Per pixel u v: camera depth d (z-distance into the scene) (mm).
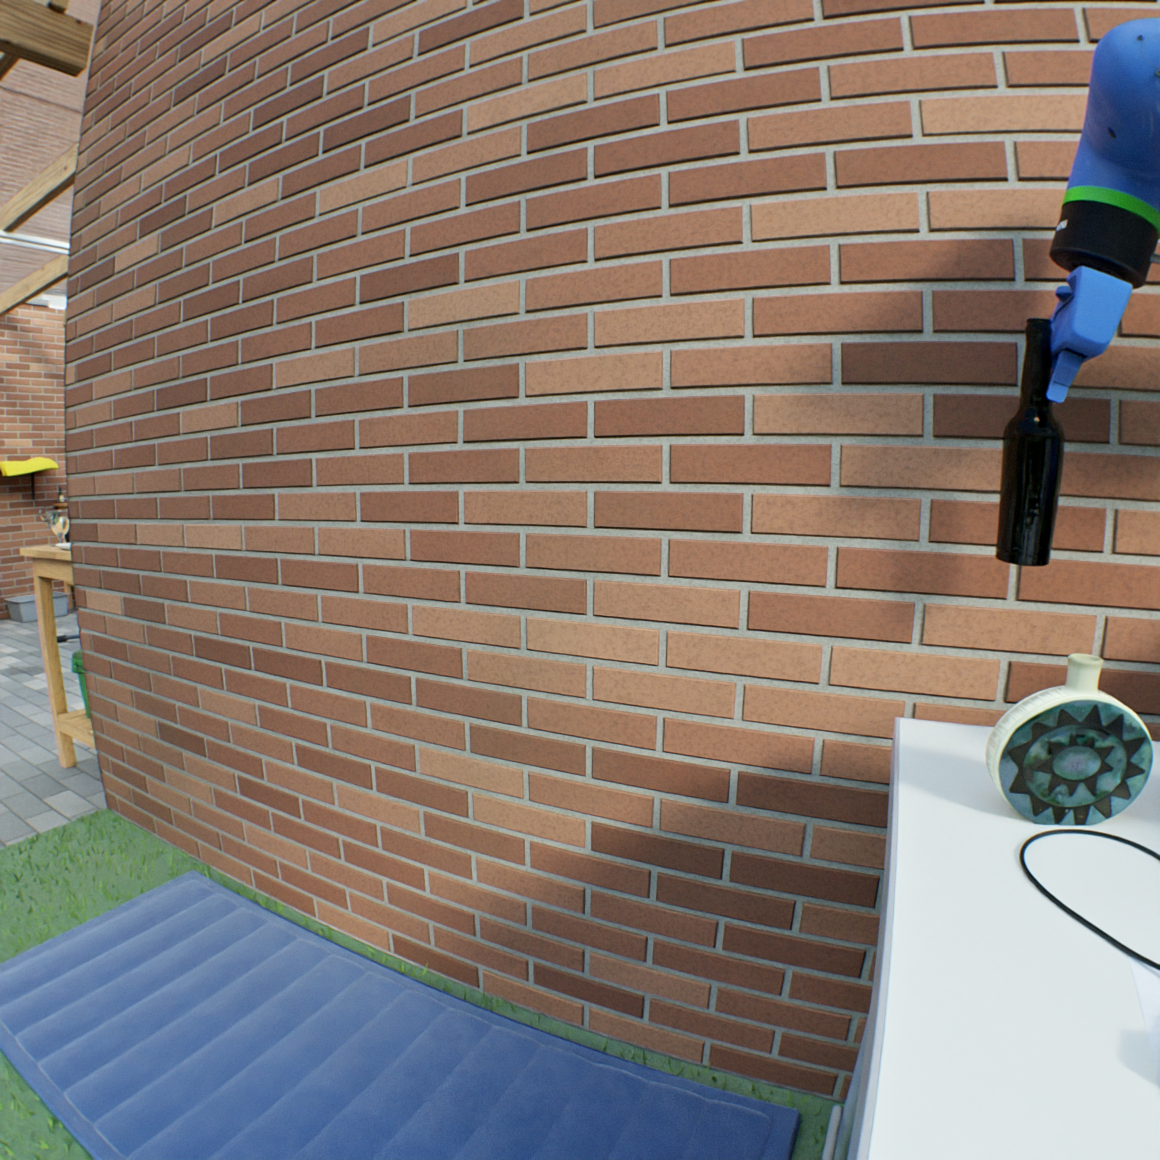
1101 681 674
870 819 820
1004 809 460
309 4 1063
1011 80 615
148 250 1349
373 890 1257
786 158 753
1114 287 465
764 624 853
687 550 886
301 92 1088
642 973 1006
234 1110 813
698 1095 894
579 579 964
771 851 891
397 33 977
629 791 977
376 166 1034
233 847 1467
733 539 861
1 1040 843
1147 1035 223
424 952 1221
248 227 1184
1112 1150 173
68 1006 959
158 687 1517
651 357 871
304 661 1246
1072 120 594
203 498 1331
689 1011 977
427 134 976
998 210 655
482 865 1118
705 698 902
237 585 1317
